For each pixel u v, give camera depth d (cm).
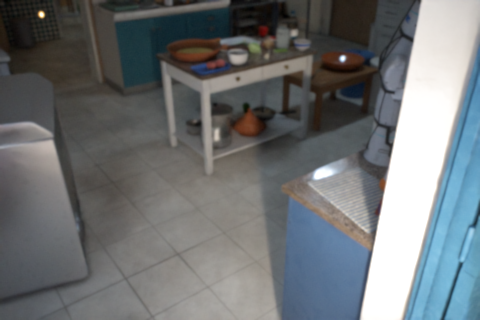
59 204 210.3
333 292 160.2
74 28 755.0
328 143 381.7
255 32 566.8
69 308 222.4
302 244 166.8
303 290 176.3
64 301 226.4
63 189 207.4
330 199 153.0
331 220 145.2
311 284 170.3
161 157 359.2
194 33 494.7
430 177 106.2
